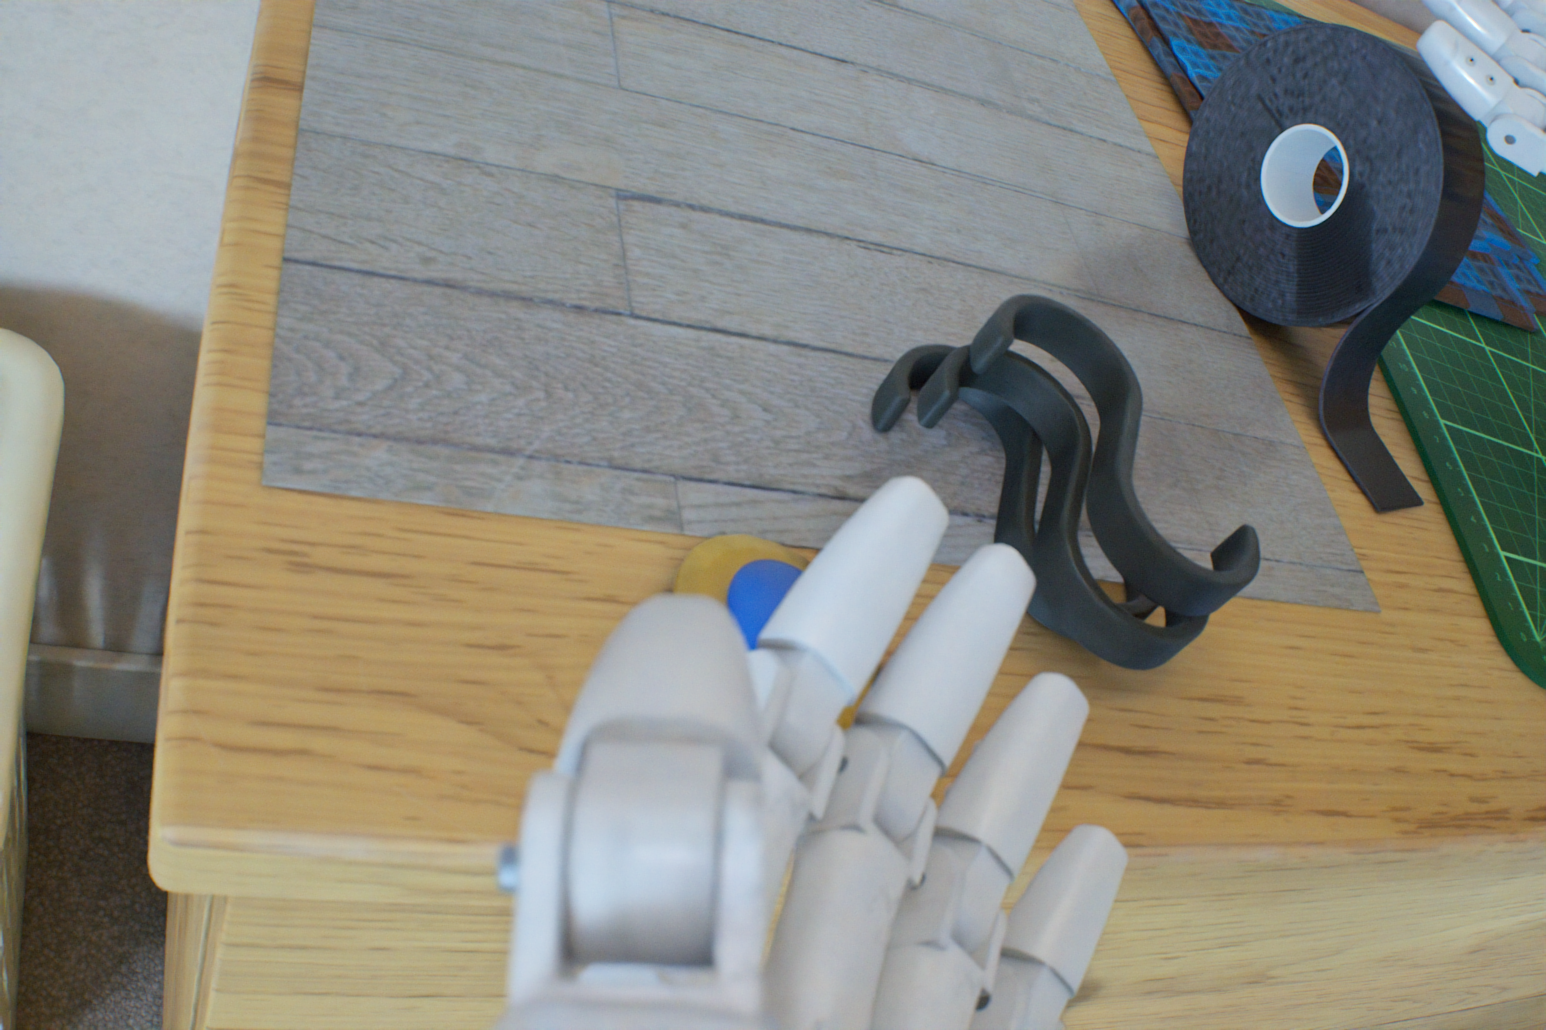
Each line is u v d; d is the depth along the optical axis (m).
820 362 0.288
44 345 0.704
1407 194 0.330
